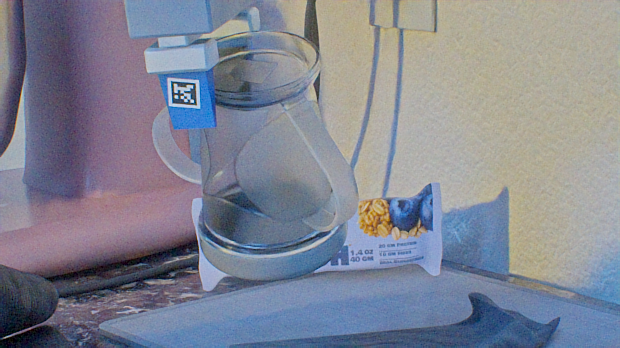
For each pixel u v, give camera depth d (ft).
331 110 4.278
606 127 3.557
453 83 3.907
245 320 3.474
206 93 2.579
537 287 3.673
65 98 4.178
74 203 4.122
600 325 3.342
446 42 3.905
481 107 3.846
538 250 3.771
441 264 3.895
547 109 3.684
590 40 3.555
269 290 3.691
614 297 3.612
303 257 2.735
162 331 3.422
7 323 3.007
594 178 3.605
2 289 2.977
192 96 2.585
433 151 3.997
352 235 3.707
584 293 3.680
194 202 3.711
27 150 4.366
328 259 2.770
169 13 2.517
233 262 2.744
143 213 4.036
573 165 3.648
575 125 3.626
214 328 3.428
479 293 3.367
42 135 4.286
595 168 3.599
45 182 4.293
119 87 4.165
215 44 2.573
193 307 3.584
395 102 4.079
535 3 3.664
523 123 3.748
